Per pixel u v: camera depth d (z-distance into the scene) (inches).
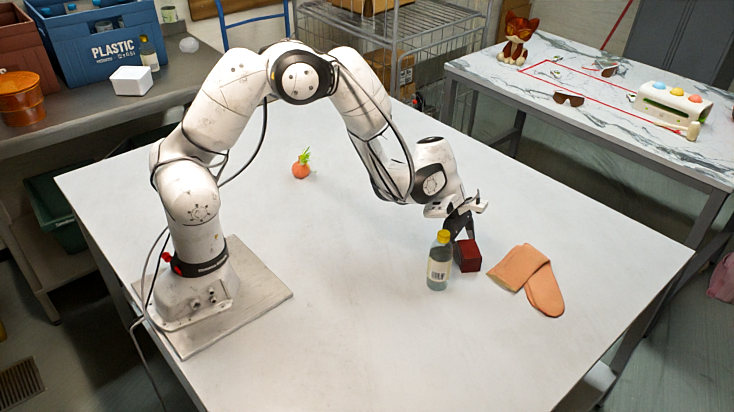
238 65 37.27
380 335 46.06
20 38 69.64
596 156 128.13
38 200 87.43
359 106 40.74
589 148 131.13
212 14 99.20
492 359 44.20
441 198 48.72
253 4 103.85
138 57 81.09
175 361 43.67
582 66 93.56
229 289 47.48
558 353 44.78
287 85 36.33
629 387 76.80
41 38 77.99
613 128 75.38
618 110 79.95
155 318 46.19
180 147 40.43
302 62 36.06
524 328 46.89
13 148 67.44
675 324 86.37
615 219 59.61
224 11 100.51
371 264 53.21
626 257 54.54
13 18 77.44
